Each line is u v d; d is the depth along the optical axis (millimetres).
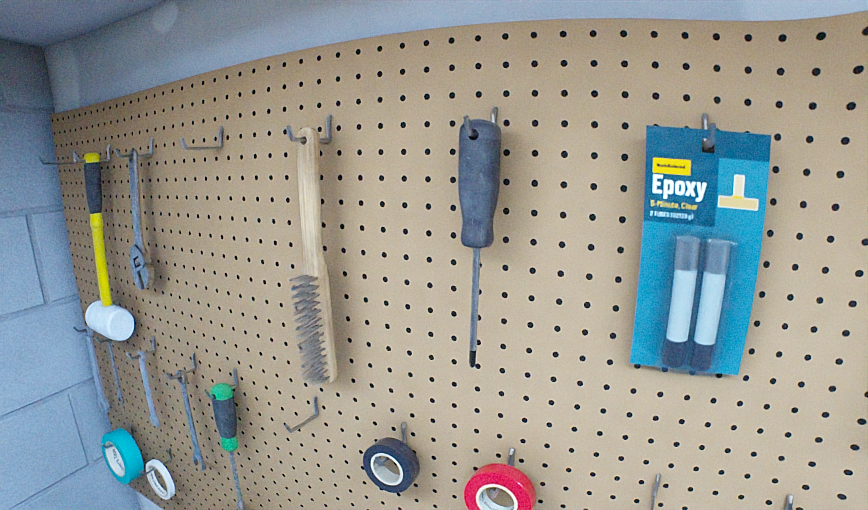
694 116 345
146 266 636
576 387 438
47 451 858
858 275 311
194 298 661
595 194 395
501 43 399
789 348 345
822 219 315
